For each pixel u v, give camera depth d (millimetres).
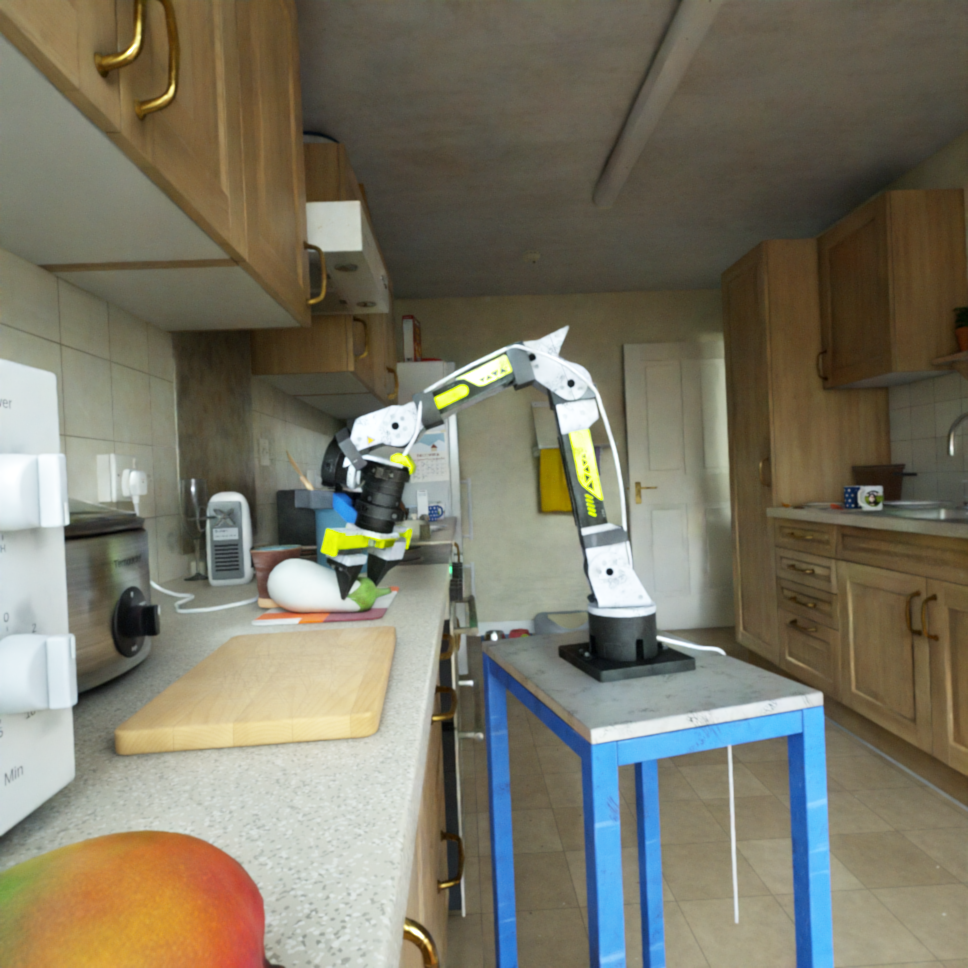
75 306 1107
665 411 4480
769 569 3135
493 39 1914
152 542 1344
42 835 359
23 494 325
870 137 2582
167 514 1418
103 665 590
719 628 4497
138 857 182
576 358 4602
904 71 2156
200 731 467
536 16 1826
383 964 254
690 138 2530
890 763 2364
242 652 674
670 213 3254
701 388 4497
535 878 1774
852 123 2471
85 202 797
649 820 1122
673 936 1530
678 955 1469
